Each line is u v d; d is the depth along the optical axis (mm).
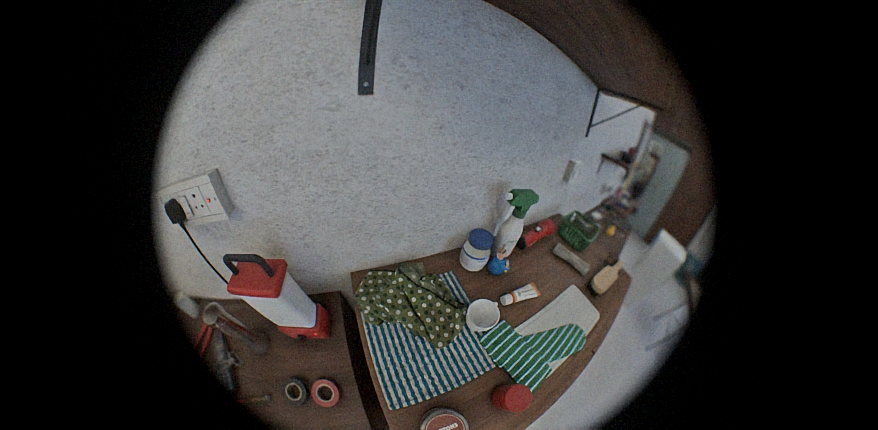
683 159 1000
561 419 343
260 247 244
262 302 164
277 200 223
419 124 261
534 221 632
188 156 97
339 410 153
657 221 1614
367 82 190
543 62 263
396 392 176
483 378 207
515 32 209
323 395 170
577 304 326
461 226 447
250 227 216
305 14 101
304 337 246
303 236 280
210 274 194
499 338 269
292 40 115
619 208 1116
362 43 156
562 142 437
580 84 335
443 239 447
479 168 362
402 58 192
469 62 226
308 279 342
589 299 334
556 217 685
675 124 993
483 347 258
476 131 308
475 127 302
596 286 331
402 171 297
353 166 256
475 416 144
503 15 183
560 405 434
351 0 113
